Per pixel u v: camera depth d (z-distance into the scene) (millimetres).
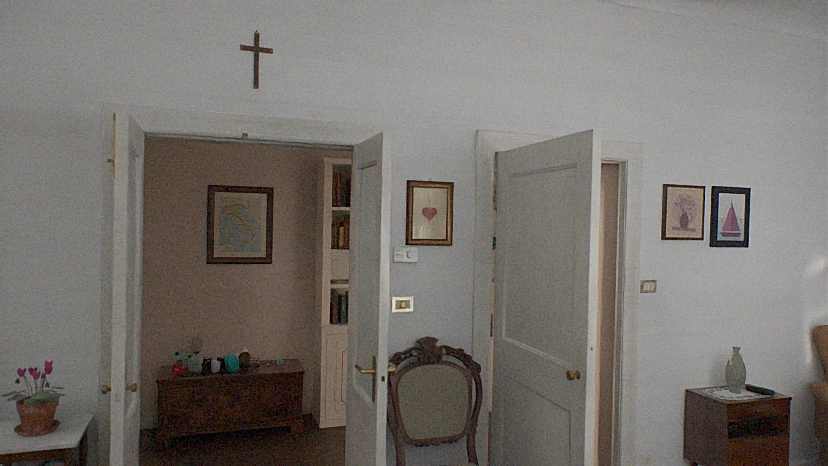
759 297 3840
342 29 2871
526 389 2829
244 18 2715
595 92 3376
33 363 2461
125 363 2109
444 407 2894
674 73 3565
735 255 3762
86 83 2504
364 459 2602
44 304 2469
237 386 4337
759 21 3770
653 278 3545
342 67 2875
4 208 2414
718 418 3395
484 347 3158
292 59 2793
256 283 4795
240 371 4420
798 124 3924
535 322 2742
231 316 4734
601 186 3671
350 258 3135
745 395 3512
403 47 2979
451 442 2874
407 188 2987
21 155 2430
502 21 3165
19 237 2434
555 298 2577
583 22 3338
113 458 2083
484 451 3173
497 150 3160
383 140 2393
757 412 3423
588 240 2339
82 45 2496
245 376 4342
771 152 3847
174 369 4282
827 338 3856
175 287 4588
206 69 2664
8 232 2420
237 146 4722
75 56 2488
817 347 3928
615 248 3535
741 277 3783
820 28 3936
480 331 3145
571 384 2438
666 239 3547
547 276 2645
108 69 2531
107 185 2523
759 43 3791
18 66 2420
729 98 3716
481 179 3123
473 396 3135
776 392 3598
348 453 2880
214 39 2673
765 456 3451
